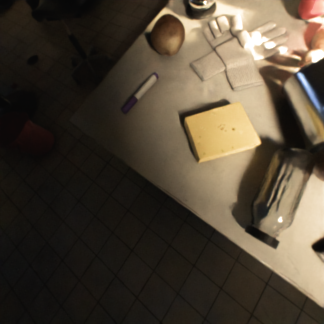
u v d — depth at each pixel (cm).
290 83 25.1
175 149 29.8
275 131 27.8
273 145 27.2
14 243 111.5
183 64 35.5
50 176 123.1
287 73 30.8
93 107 35.9
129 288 92.2
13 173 129.4
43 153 127.5
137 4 169.1
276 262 22.3
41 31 182.3
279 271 22.0
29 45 177.9
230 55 32.3
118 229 103.1
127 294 91.5
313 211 23.4
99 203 110.4
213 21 37.0
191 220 97.8
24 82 160.6
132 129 32.6
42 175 124.5
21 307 98.4
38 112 145.2
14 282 103.6
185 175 28.0
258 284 83.5
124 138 32.2
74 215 110.6
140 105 34.0
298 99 23.9
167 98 33.5
